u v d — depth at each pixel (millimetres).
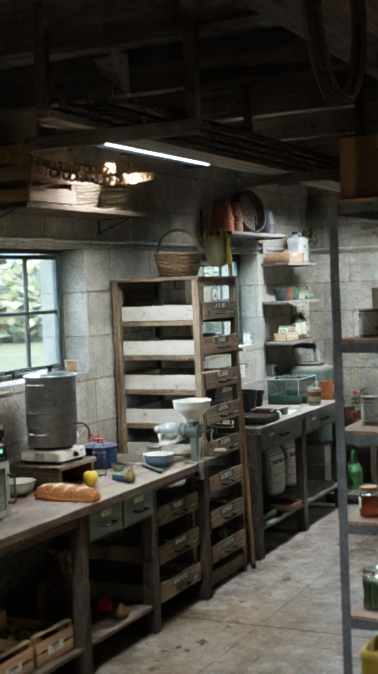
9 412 5357
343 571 4010
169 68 4283
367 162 3913
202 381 6035
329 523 7752
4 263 4972
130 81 4365
